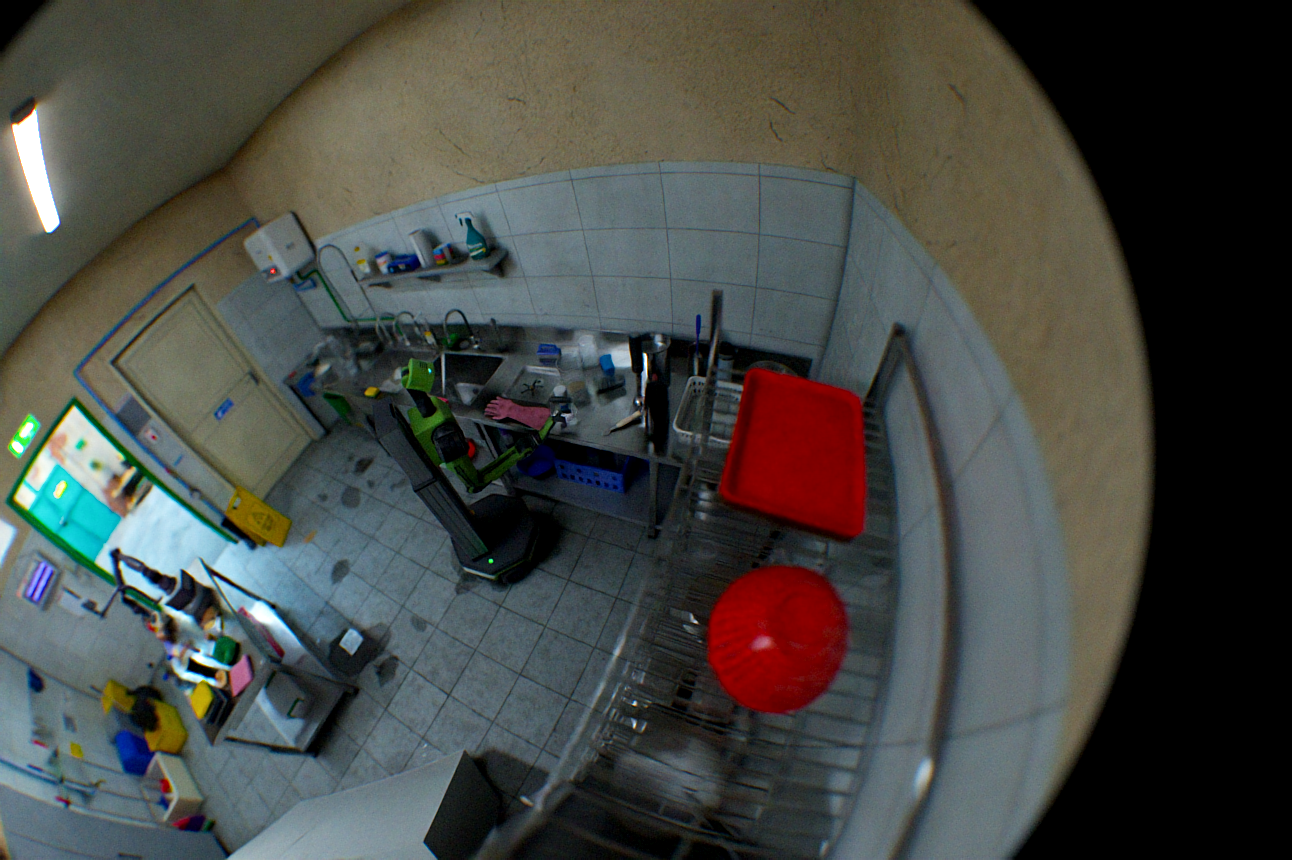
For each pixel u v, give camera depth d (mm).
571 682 1713
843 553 780
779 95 704
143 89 462
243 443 3184
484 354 2387
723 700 933
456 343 2552
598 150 1236
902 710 282
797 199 966
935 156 259
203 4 281
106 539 4336
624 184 1307
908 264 497
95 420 1848
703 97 863
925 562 376
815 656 367
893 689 334
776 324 1413
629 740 1020
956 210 257
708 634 532
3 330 823
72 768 821
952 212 271
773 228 1112
